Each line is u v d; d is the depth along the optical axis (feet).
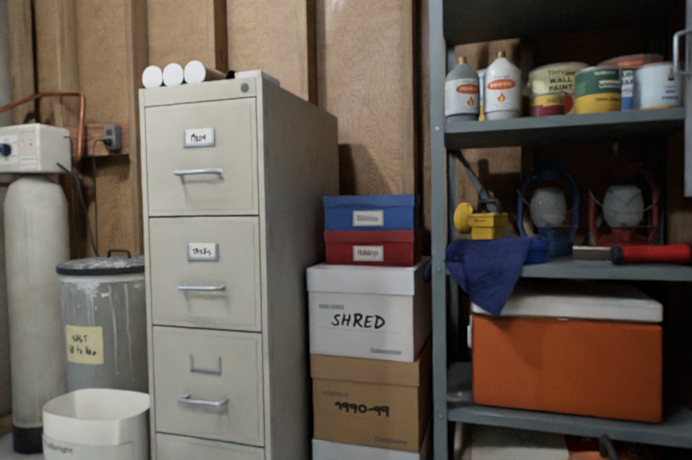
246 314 4.253
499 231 5.103
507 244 4.335
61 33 7.448
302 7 6.200
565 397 4.217
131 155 7.089
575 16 4.783
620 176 4.707
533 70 4.934
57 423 4.601
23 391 6.510
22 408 6.522
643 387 4.033
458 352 6.140
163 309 4.513
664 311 5.056
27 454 6.524
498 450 4.567
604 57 5.511
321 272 4.859
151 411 4.605
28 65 7.497
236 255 4.259
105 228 7.724
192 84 4.322
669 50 4.912
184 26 7.135
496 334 4.367
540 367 4.267
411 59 5.813
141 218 7.157
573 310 4.168
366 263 5.008
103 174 7.691
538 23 4.950
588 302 4.142
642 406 4.041
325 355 4.884
